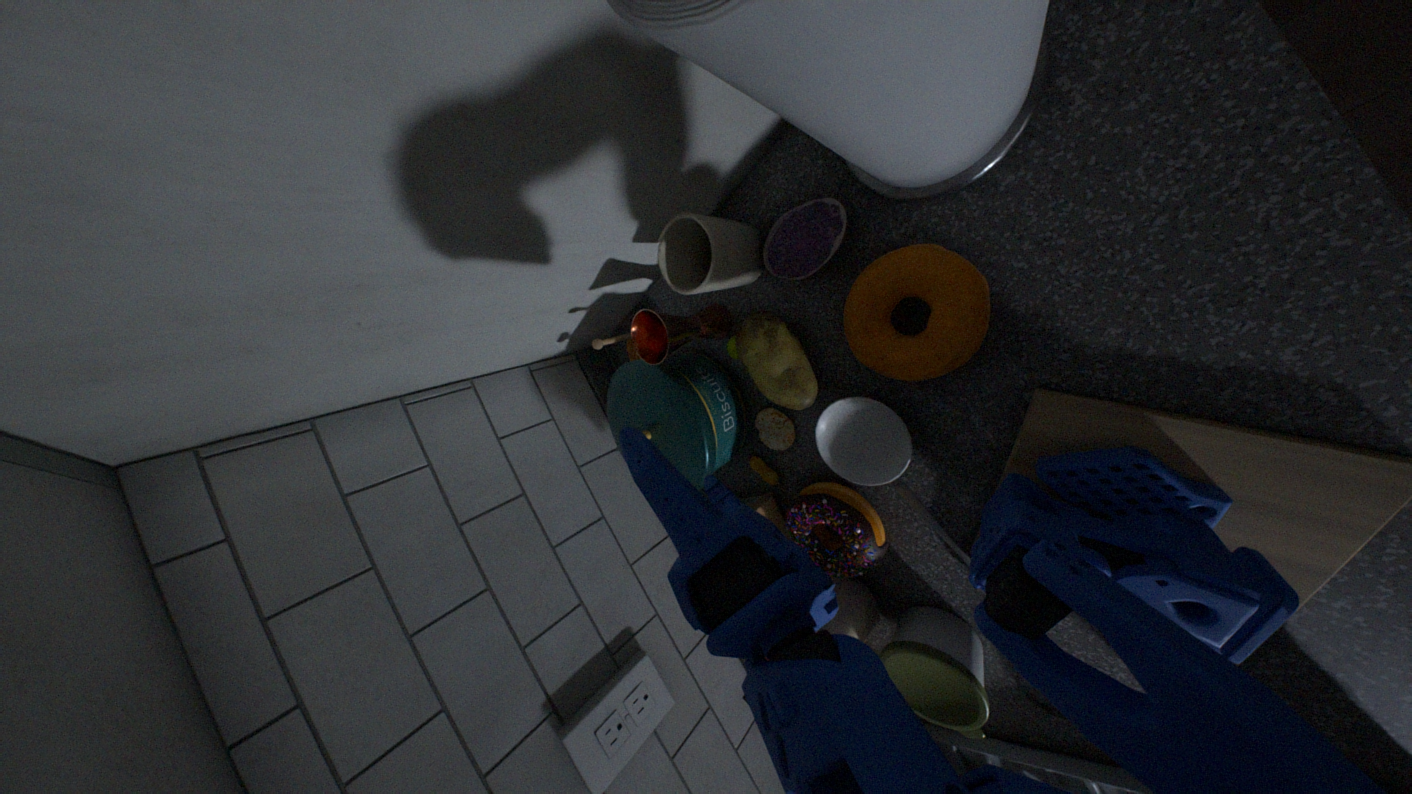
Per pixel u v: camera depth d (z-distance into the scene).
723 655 0.124
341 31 0.111
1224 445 0.171
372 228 0.185
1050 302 0.211
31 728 0.125
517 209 0.229
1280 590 0.134
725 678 0.471
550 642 0.365
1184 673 0.106
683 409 0.345
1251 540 0.173
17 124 0.090
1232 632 0.143
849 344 0.283
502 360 0.429
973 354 0.249
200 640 0.225
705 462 0.350
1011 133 0.192
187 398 0.215
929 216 0.240
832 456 0.343
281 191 0.144
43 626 0.146
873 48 0.083
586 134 0.203
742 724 0.458
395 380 0.338
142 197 0.120
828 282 0.304
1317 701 0.176
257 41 0.103
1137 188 0.172
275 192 0.143
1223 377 0.171
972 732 0.272
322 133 0.134
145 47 0.091
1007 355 0.235
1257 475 0.166
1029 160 0.197
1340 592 0.162
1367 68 0.466
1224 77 0.143
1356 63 0.471
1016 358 0.232
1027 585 0.148
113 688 0.164
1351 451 0.144
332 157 0.144
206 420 0.243
